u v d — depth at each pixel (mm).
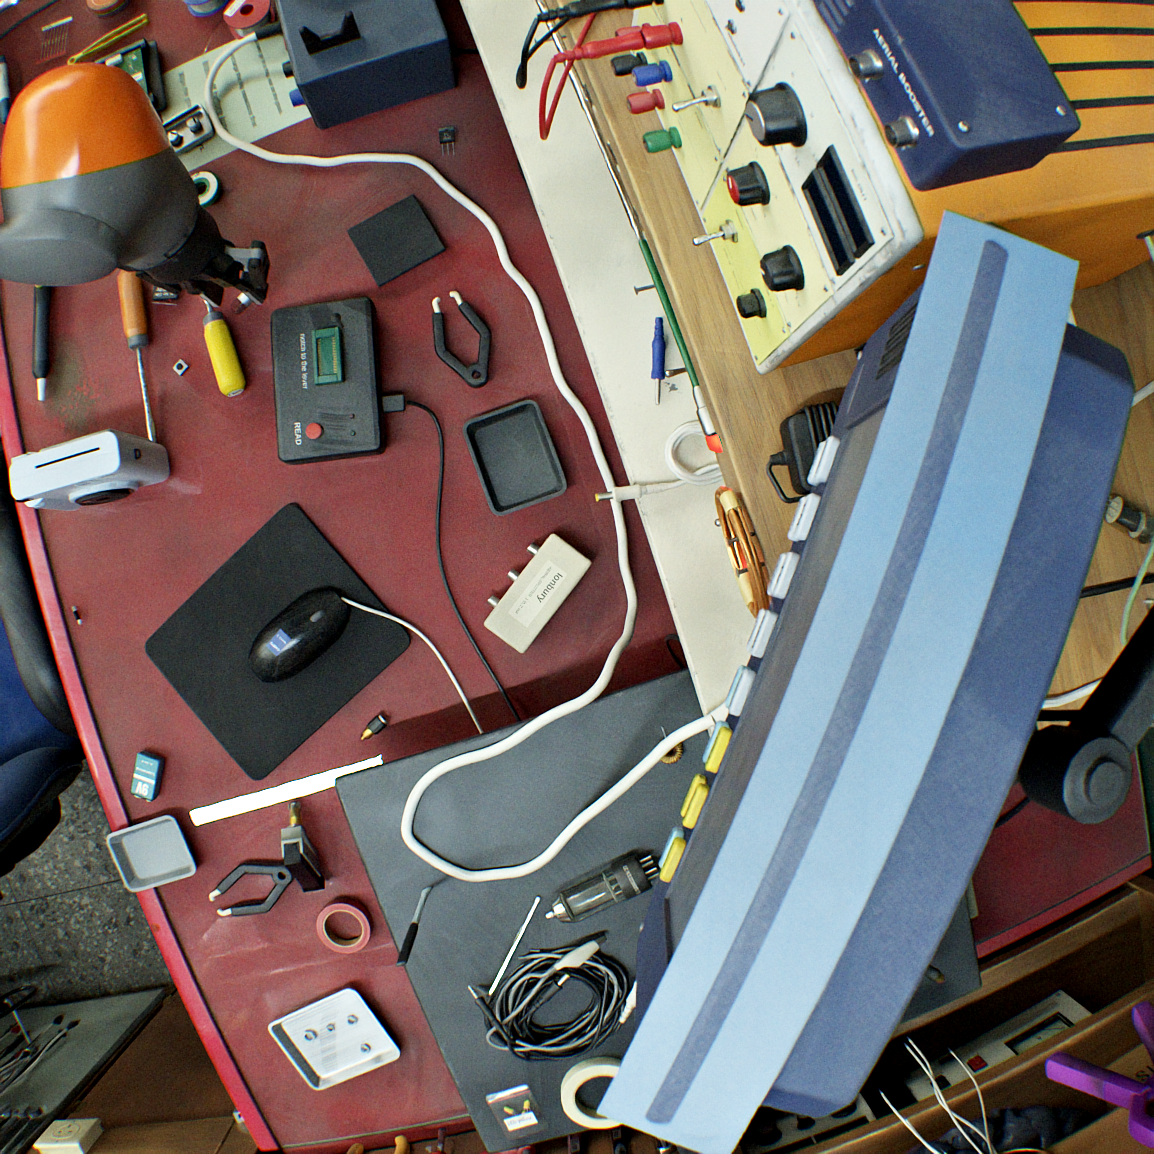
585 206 732
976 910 878
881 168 321
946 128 276
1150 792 967
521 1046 819
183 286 871
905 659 244
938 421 244
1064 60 324
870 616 246
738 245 513
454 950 835
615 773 840
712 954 250
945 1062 925
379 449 928
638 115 578
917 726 241
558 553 935
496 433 961
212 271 842
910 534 244
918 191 321
